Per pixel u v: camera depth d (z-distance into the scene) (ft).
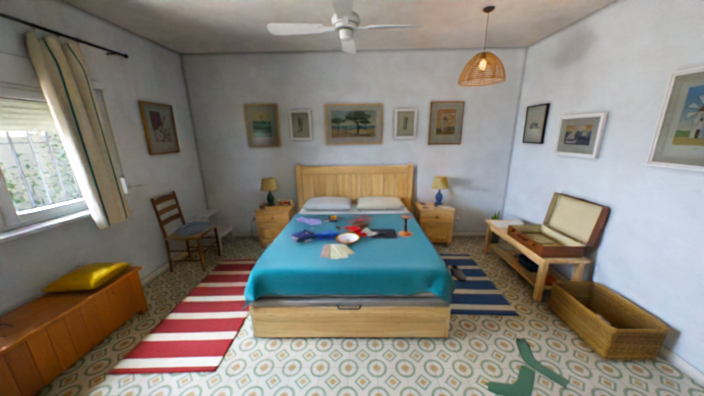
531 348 6.143
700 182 5.208
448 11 7.334
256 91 11.168
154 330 6.832
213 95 11.240
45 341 5.157
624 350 5.690
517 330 6.704
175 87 10.524
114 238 7.872
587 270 7.828
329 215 10.241
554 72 9.094
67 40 6.647
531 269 8.652
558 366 5.664
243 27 8.251
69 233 6.658
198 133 11.686
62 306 5.612
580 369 5.587
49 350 5.222
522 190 10.945
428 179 12.081
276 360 5.903
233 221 12.809
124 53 8.254
